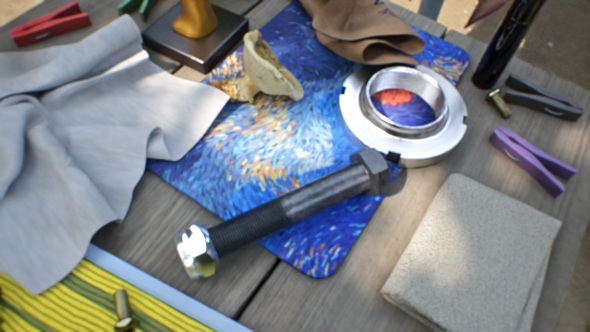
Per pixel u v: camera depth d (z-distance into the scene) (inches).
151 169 11.29
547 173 11.58
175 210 10.85
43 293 9.40
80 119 12.13
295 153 11.82
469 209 10.79
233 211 10.75
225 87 12.27
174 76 13.37
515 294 9.63
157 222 10.64
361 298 9.88
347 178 10.32
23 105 11.06
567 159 12.43
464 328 9.14
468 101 13.47
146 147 11.11
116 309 9.06
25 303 9.25
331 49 13.71
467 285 9.70
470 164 12.14
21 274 9.31
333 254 10.27
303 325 9.48
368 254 10.48
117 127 11.35
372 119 11.81
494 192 11.04
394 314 9.72
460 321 9.22
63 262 9.69
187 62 13.40
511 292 9.66
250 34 11.55
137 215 10.72
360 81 12.79
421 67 13.27
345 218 10.81
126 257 10.11
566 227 11.19
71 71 12.09
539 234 10.40
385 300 9.88
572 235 11.06
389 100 13.09
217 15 14.23
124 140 11.21
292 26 14.73
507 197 10.95
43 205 10.45
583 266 33.85
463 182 11.16
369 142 11.56
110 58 13.27
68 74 12.06
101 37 12.61
